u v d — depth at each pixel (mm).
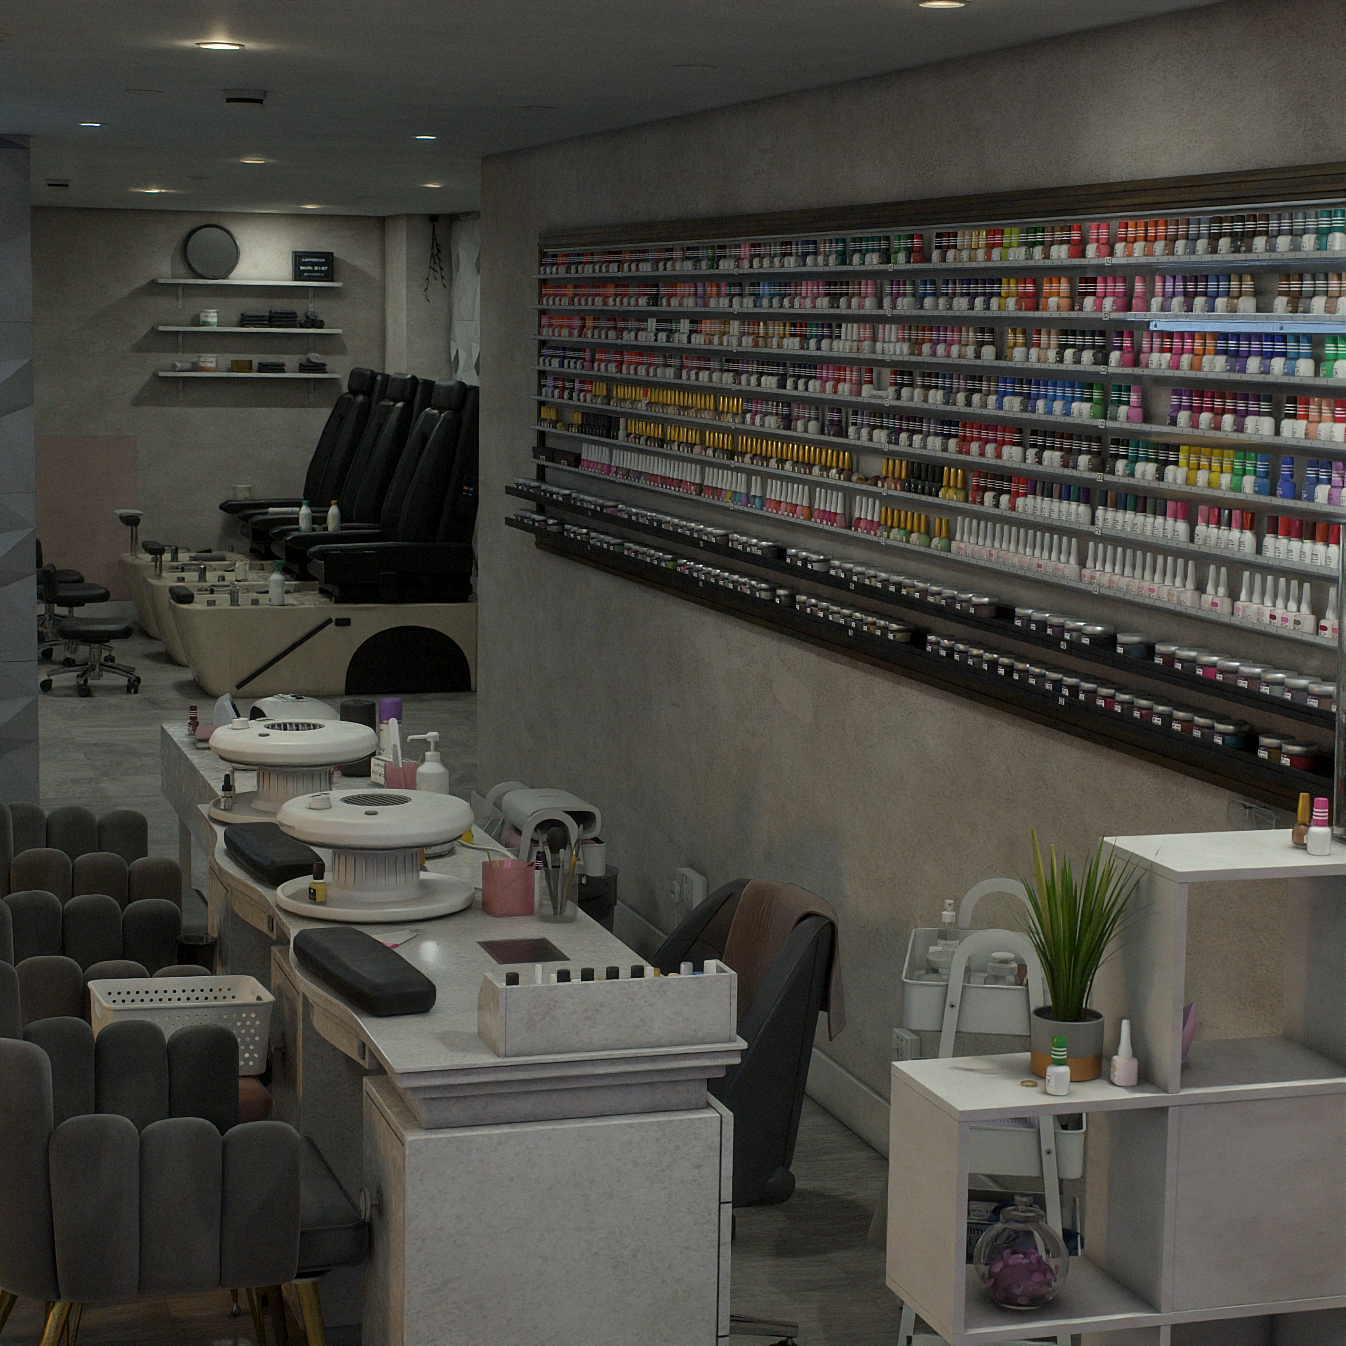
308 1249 4007
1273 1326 3712
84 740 11288
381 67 5847
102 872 5720
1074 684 4777
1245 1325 3705
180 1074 4412
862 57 5428
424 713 12192
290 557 13594
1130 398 4649
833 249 5992
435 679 12846
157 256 15246
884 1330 4894
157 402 15347
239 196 13107
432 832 4637
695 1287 3959
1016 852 5233
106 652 14119
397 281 15295
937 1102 3360
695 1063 3906
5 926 4738
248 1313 4926
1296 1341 3655
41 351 15124
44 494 15226
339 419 15242
